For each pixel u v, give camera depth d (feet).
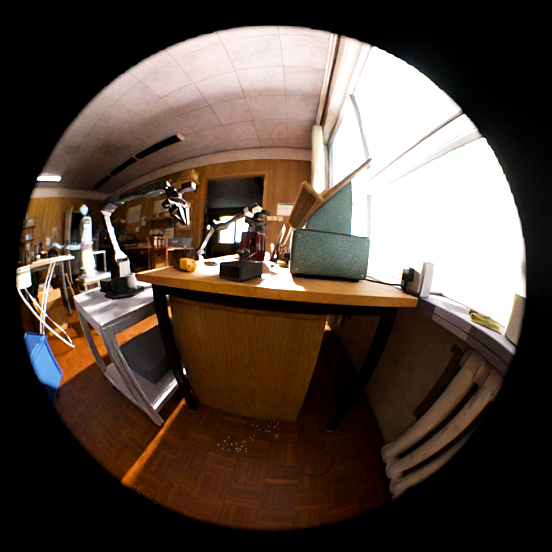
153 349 2.027
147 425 1.071
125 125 2.281
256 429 1.588
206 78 1.675
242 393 1.668
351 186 1.382
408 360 1.388
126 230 9.519
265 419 1.782
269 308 1.161
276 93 2.958
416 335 1.373
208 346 1.548
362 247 1.265
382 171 1.960
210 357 1.582
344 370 2.943
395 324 1.900
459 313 0.500
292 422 1.741
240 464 0.940
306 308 1.130
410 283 1.017
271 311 1.376
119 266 1.428
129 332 3.262
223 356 1.552
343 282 1.321
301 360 1.455
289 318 1.371
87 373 1.171
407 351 1.468
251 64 1.319
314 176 5.261
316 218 1.508
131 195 1.332
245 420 1.740
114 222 8.583
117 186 8.344
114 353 0.867
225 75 1.735
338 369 2.999
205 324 1.488
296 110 3.944
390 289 1.145
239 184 13.765
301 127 5.161
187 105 2.953
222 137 6.063
